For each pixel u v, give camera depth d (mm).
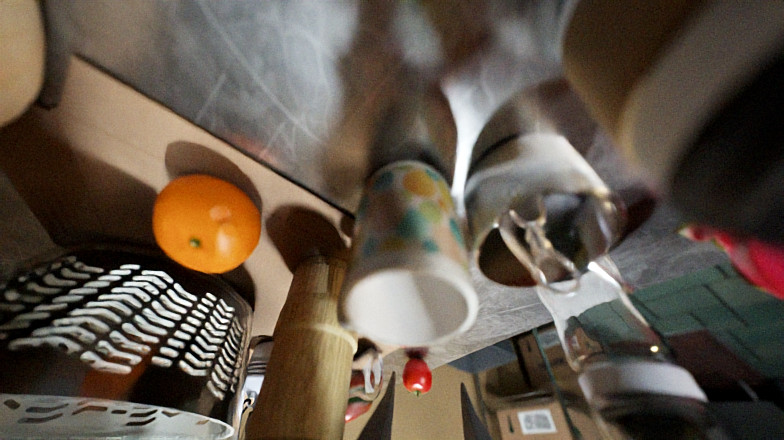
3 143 181
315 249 240
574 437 1101
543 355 1297
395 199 135
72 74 148
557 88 138
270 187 191
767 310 1847
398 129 157
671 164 63
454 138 159
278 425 161
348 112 152
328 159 175
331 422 175
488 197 148
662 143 66
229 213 168
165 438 313
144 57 141
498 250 154
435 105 146
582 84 98
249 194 197
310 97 147
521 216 133
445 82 138
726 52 55
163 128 164
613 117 81
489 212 141
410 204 131
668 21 65
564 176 124
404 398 1249
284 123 159
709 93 56
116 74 148
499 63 131
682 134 61
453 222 139
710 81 56
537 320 316
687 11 62
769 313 1868
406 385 408
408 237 116
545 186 123
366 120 154
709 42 58
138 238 242
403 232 119
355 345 227
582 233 141
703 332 2111
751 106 51
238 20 126
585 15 96
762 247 63
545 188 123
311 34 127
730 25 55
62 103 159
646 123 70
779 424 2414
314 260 241
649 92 69
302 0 119
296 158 176
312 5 120
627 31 76
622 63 76
